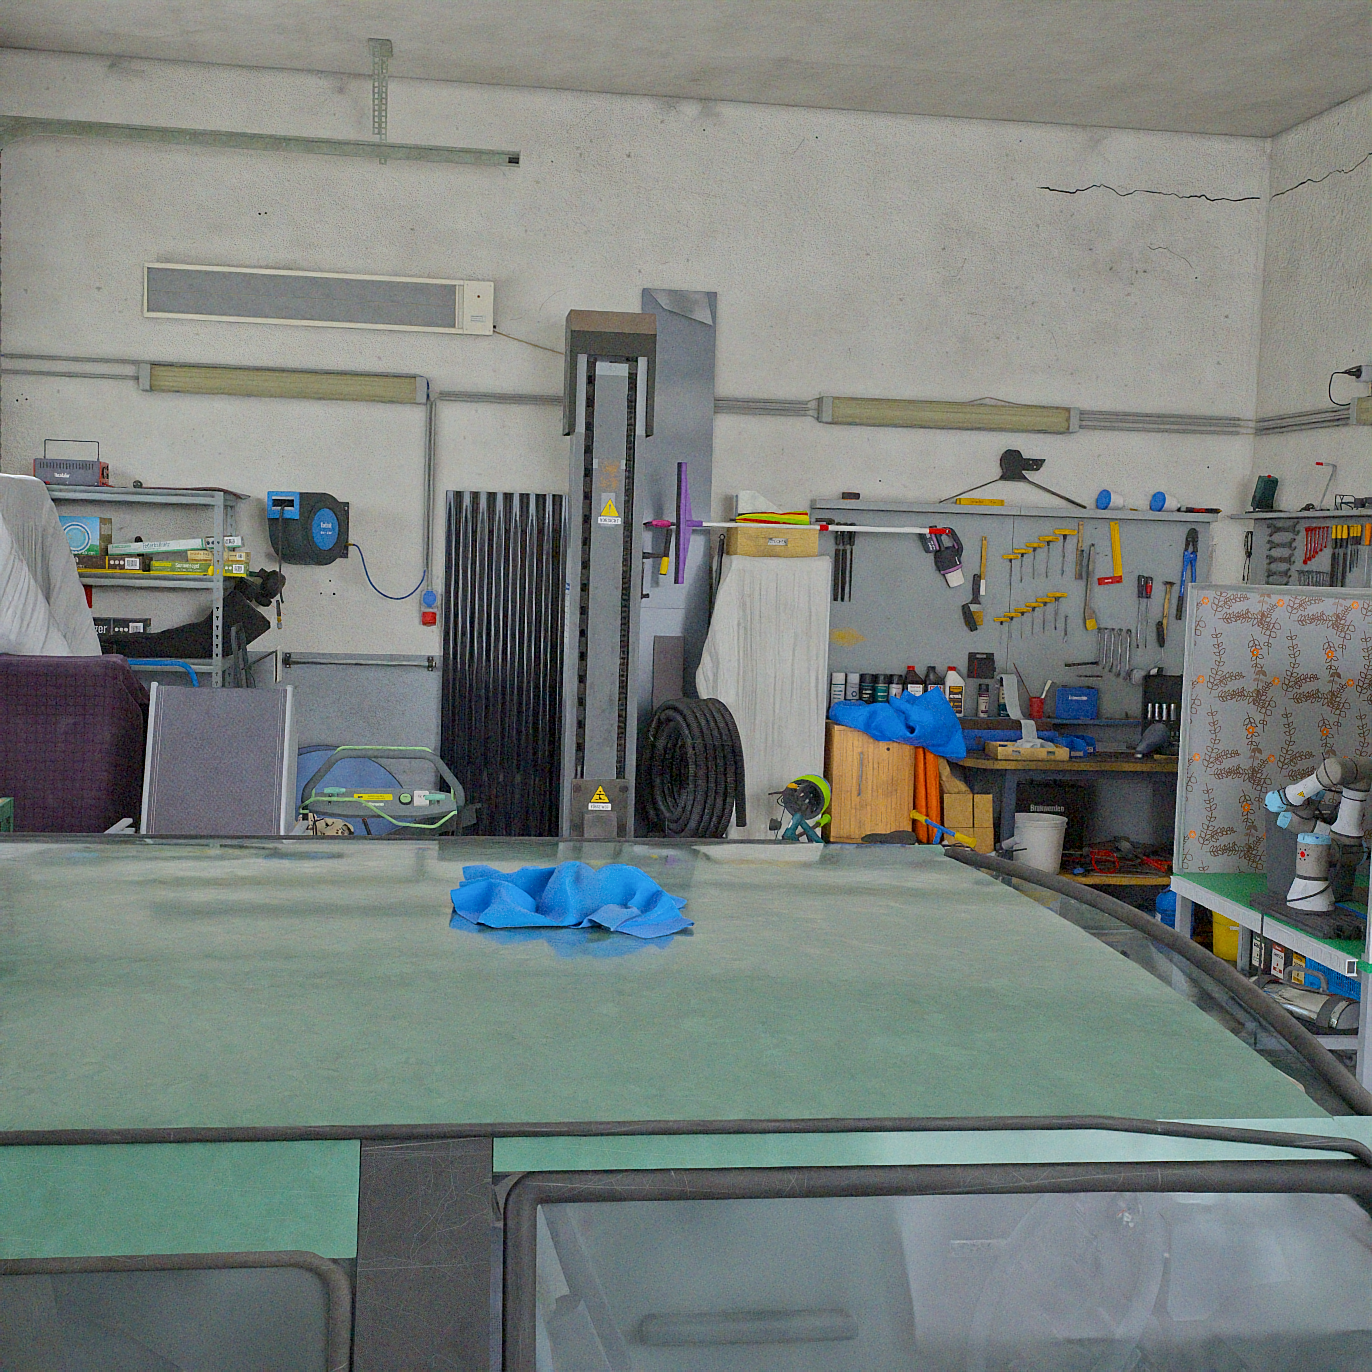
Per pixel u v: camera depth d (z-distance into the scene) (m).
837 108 8.372
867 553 8.552
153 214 7.996
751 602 7.896
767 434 8.467
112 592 8.102
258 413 8.126
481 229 8.205
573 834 7.797
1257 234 8.733
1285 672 5.859
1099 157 8.588
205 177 8.012
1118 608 8.754
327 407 8.167
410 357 8.203
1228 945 8.045
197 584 7.645
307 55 7.783
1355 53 7.251
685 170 8.313
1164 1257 2.236
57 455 8.017
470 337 8.233
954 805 8.171
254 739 5.857
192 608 8.154
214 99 7.990
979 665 8.651
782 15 6.960
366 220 8.125
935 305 8.532
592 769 7.813
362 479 8.218
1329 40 7.081
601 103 8.236
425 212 8.163
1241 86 7.790
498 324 8.247
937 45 7.302
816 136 8.394
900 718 7.926
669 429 8.351
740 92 8.149
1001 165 8.526
